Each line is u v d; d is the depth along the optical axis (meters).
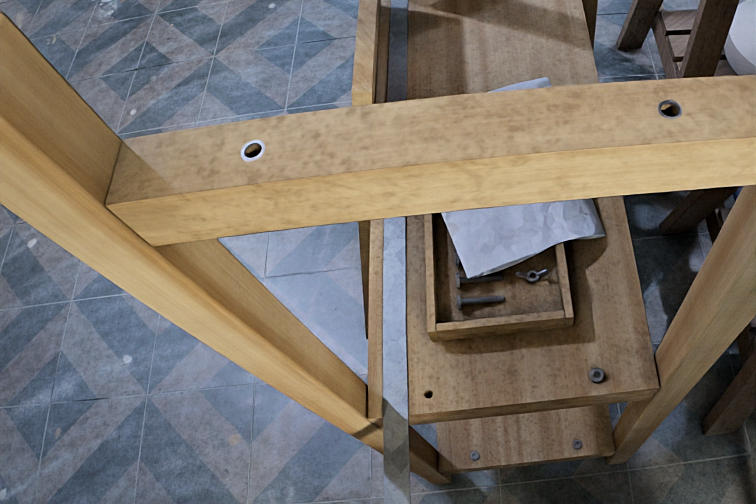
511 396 0.484
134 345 1.005
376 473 0.921
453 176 0.193
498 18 0.667
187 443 0.935
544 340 0.504
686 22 1.151
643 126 0.192
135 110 1.237
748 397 0.840
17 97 0.142
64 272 1.067
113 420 0.948
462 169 0.190
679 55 1.111
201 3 1.385
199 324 0.270
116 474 0.910
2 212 1.128
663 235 1.101
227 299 0.264
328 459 0.929
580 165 0.195
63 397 0.963
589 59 0.640
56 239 0.189
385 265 0.531
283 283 1.057
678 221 1.028
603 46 1.304
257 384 0.978
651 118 0.193
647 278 1.064
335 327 1.022
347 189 0.192
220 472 0.917
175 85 1.266
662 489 0.913
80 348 1.002
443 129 0.191
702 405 0.968
